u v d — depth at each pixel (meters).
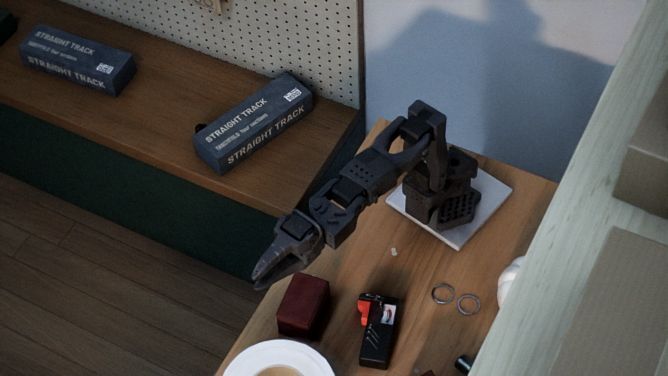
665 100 0.654
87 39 2.419
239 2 2.251
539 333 0.618
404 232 1.537
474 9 1.971
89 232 2.667
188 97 2.373
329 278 1.494
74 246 2.642
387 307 1.438
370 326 1.415
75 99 2.385
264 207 2.194
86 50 2.397
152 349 2.450
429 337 1.428
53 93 2.400
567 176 0.689
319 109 2.333
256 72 2.411
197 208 2.393
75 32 2.522
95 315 2.514
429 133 1.326
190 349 2.446
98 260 2.613
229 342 2.454
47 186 2.720
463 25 2.017
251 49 2.355
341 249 1.524
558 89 2.019
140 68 2.436
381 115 2.355
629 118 0.718
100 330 2.488
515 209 1.554
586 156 0.699
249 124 2.235
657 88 0.661
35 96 2.396
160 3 2.395
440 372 1.395
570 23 1.879
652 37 0.765
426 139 1.317
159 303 2.528
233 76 2.407
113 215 2.650
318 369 1.346
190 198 2.373
